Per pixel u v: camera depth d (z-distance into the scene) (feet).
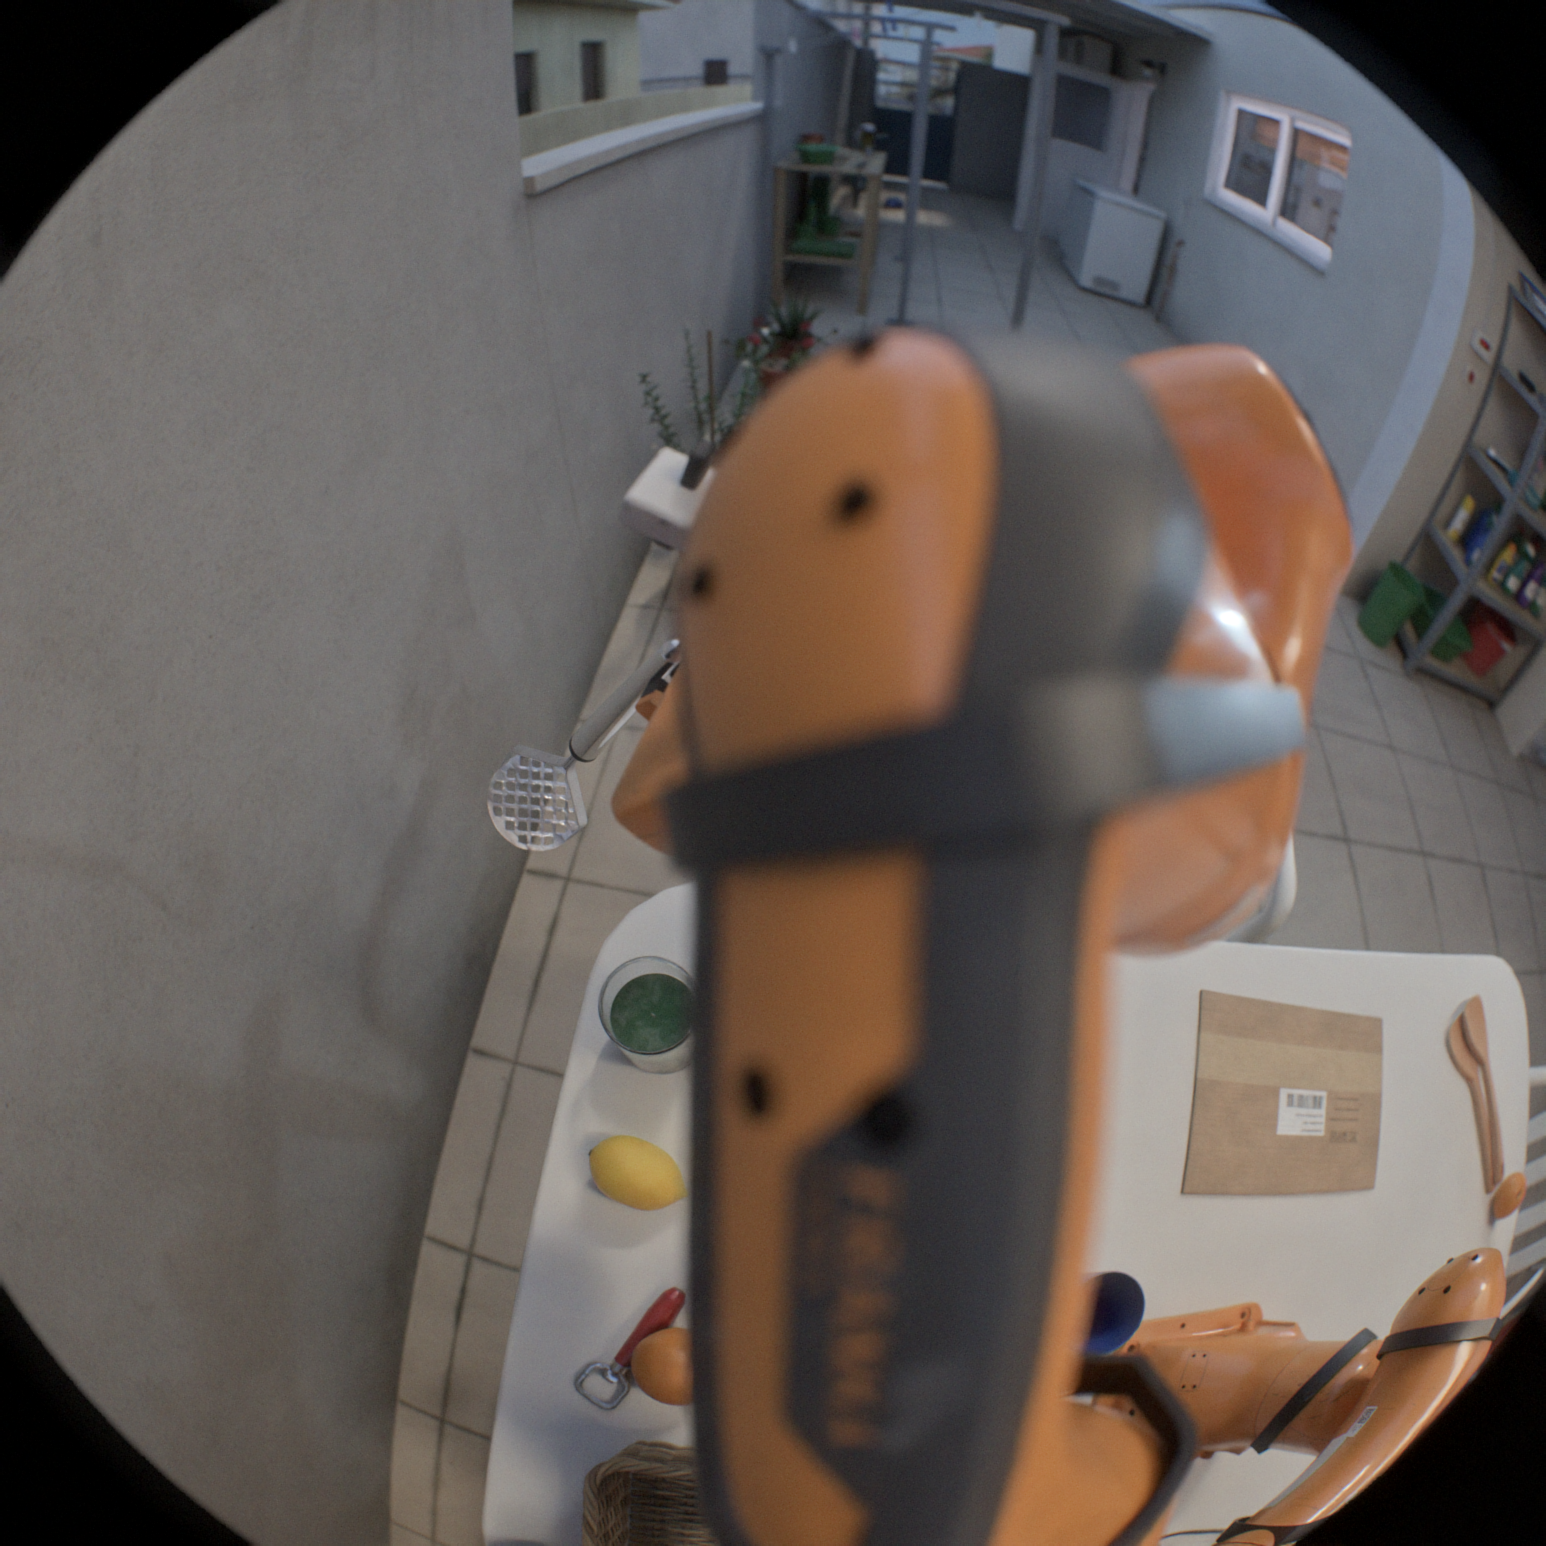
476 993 4.195
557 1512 1.111
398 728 3.030
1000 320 10.727
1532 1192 2.551
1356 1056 1.832
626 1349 1.428
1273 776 0.416
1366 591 6.844
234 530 1.738
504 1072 4.066
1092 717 0.228
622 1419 1.339
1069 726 0.227
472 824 3.945
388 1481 2.239
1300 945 4.508
